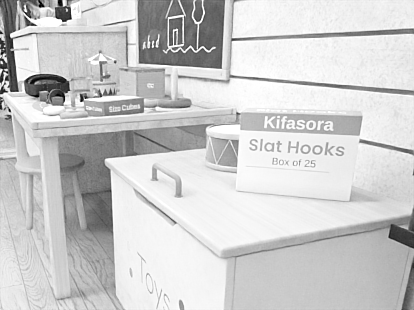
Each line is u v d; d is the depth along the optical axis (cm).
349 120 73.7
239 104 126.8
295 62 102.7
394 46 78.5
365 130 86.9
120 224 112.5
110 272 144.6
